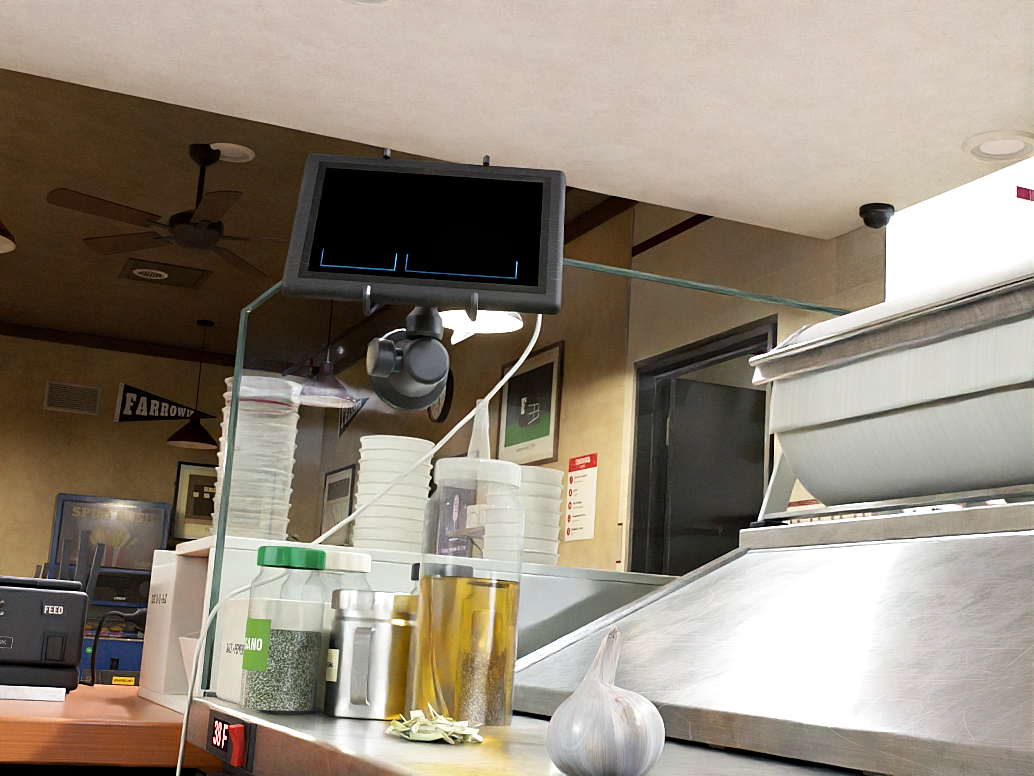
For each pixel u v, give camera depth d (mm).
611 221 5814
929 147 3452
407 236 1297
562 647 1318
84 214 6533
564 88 3231
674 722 979
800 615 1087
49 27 3076
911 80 3067
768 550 1378
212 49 3138
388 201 1322
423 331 1323
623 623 1319
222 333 8987
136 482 9279
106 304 8370
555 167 3766
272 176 5814
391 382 1345
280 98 3401
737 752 935
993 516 1100
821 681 901
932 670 836
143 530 8947
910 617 963
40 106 5183
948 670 824
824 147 3496
